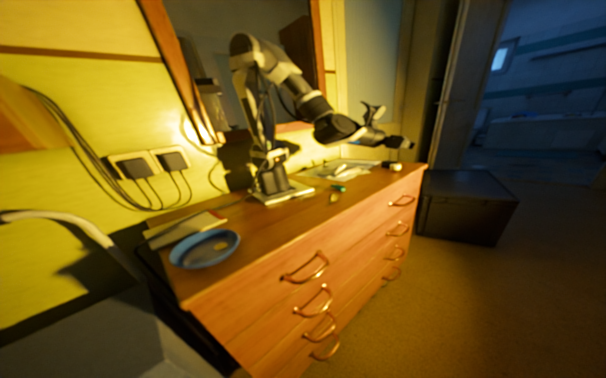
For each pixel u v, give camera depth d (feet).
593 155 7.950
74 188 1.344
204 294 0.844
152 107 1.472
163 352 1.004
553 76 9.458
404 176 1.939
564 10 8.463
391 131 4.870
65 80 1.176
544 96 9.929
